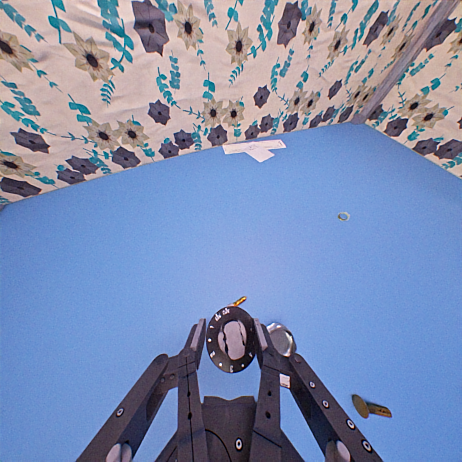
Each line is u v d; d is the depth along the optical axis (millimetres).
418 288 248
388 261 277
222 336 128
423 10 333
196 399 60
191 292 252
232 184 393
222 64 304
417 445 151
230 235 311
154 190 385
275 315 232
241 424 55
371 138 543
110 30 211
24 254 287
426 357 195
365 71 434
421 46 387
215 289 254
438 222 327
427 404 169
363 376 188
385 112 536
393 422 162
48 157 322
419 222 327
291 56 334
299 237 308
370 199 366
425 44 385
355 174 421
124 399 62
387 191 383
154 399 75
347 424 53
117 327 221
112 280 261
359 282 256
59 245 299
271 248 295
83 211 350
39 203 367
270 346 96
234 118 428
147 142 392
